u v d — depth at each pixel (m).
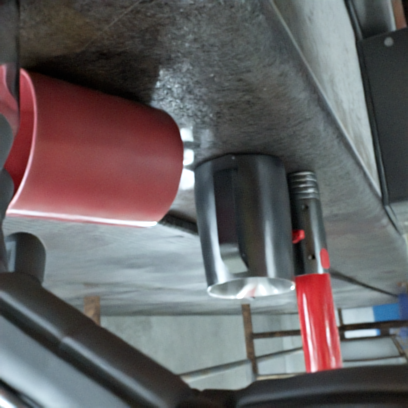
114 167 0.285
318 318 0.489
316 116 0.409
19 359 0.061
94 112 0.281
